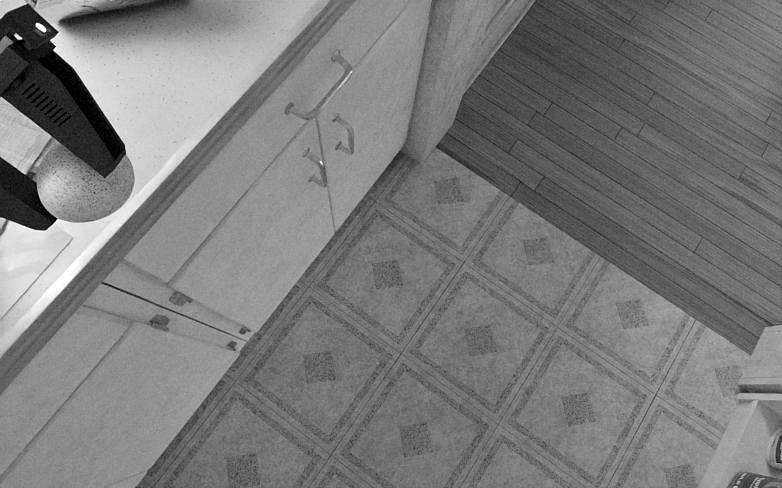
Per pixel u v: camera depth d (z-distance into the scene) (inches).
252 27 19.58
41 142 17.70
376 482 48.52
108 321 22.11
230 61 19.13
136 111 18.37
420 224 55.79
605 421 51.14
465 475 49.10
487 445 49.94
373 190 56.59
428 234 55.53
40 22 11.70
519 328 53.25
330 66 25.93
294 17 19.80
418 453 49.42
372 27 27.53
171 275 24.66
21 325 16.13
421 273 54.31
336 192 41.19
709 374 52.96
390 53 32.44
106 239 17.02
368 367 51.38
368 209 55.95
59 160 13.32
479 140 58.94
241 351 51.16
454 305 53.55
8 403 19.32
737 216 58.00
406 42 33.82
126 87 18.61
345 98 30.40
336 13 21.15
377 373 51.26
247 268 33.63
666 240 56.77
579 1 64.99
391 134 45.29
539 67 62.02
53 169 13.20
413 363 51.72
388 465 48.98
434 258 54.83
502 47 62.53
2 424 19.83
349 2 21.55
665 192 58.36
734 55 63.96
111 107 18.36
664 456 50.51
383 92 36.03
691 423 51.52
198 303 31.21
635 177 58.68
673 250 56.49
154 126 18.25
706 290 55.42
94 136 12.72
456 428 50.22
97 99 18.42
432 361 51.87
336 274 53.80
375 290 53.55
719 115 61.49
